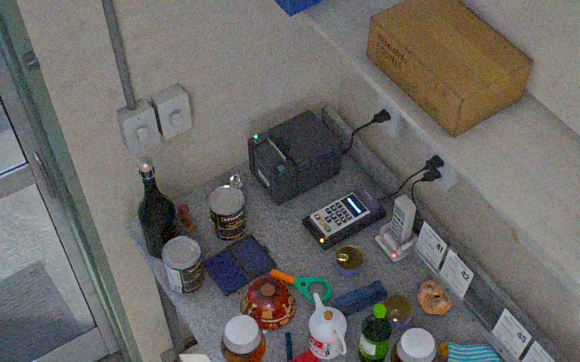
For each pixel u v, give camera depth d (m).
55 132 1.705
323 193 2.046
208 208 2.017
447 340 1.795
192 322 1.823
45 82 1.602
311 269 1.908
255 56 1.911
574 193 1.370
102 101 1.727
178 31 1.713
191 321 1.824
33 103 1.672
